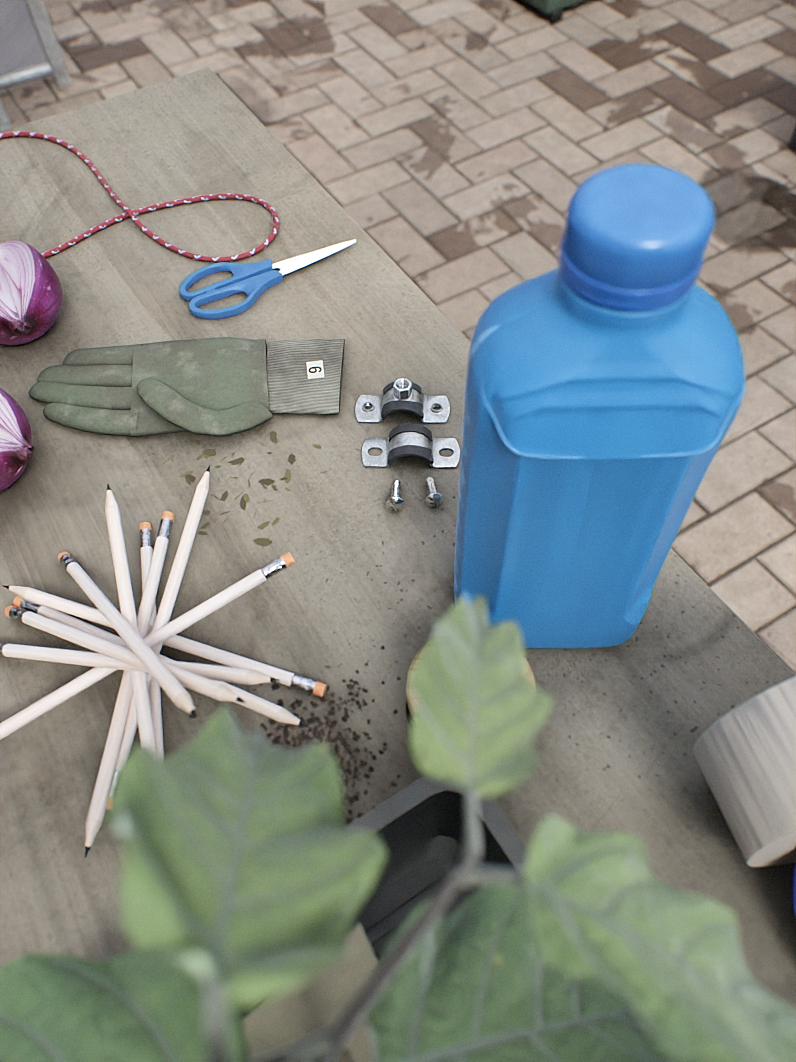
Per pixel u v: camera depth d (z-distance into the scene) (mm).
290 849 159
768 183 2099
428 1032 195
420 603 464
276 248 647
